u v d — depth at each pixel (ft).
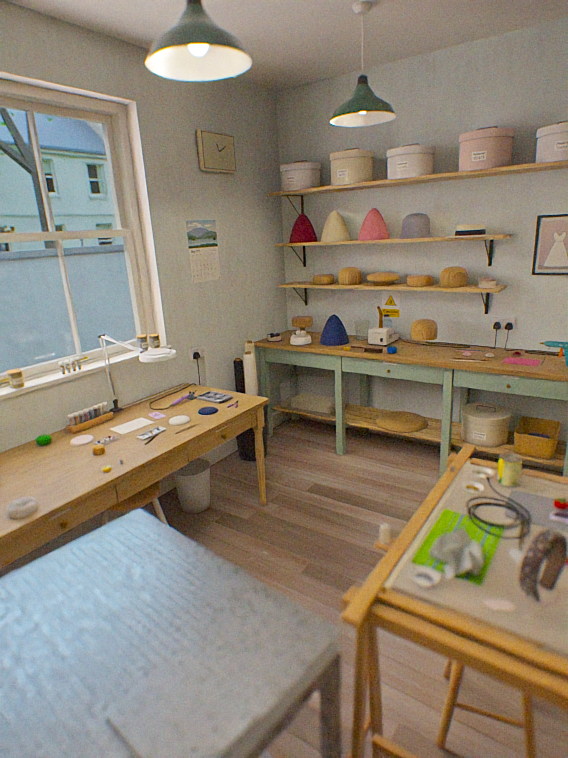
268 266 13.326
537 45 9.271
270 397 13.598
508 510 5.256
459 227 10.170
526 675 3.431
